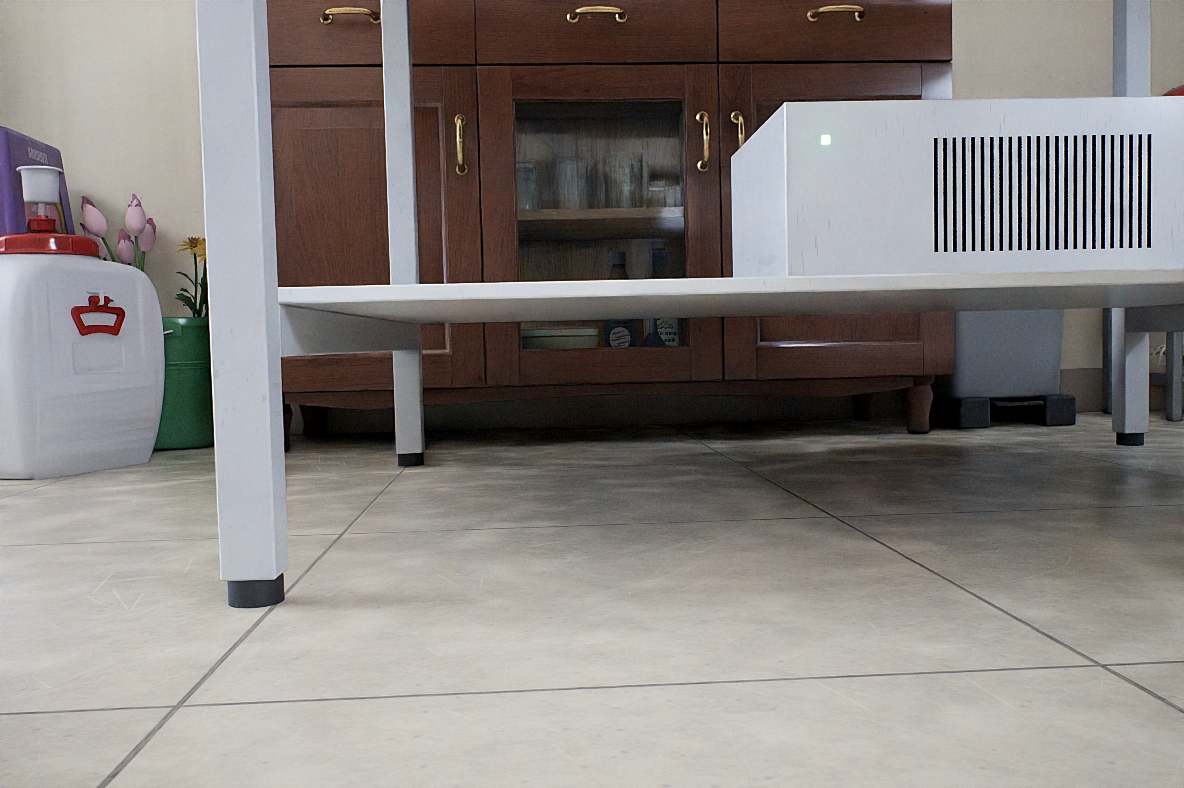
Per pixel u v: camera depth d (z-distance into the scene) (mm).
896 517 1068
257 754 482
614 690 559
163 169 2229
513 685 571
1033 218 1115
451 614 725
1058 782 432
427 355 1849
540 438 2052
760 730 497
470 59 1826
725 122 1860
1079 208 1116
